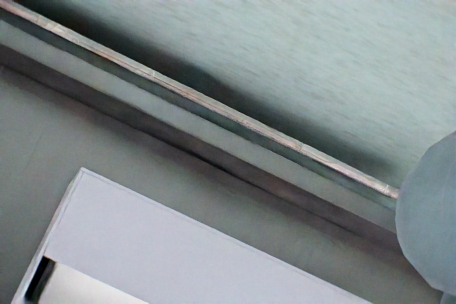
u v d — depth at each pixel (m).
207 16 0.605
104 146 0.590
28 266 0.568
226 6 0.583
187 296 0.529
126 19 0.658
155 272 0.528
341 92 0.629
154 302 0.525
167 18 0.631
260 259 0.542
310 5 0.541
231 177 0.604
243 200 0.603
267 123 0.731
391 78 0.583
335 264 0.609
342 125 0.678
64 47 0.754
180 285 0.530
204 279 0.533
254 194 0.606
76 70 0.562
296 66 0.620
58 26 0.520
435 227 0.099
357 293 0.609
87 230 0.524
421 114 0.612
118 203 0.530
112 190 0.531
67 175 0.582
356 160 0.728
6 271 0.565
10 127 0.580
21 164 0.578
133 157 0.593
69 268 0.537
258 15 0.577
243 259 0.540
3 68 0.585
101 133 0.591
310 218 0.611
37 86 0.588
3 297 0.562
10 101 0.583
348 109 0.649
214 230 0.539
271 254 0.601
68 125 0.588
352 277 0.610
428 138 0.641
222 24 0.607
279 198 0.609
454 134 0.109
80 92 0.578
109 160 0.590
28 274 0.517
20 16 0.518
